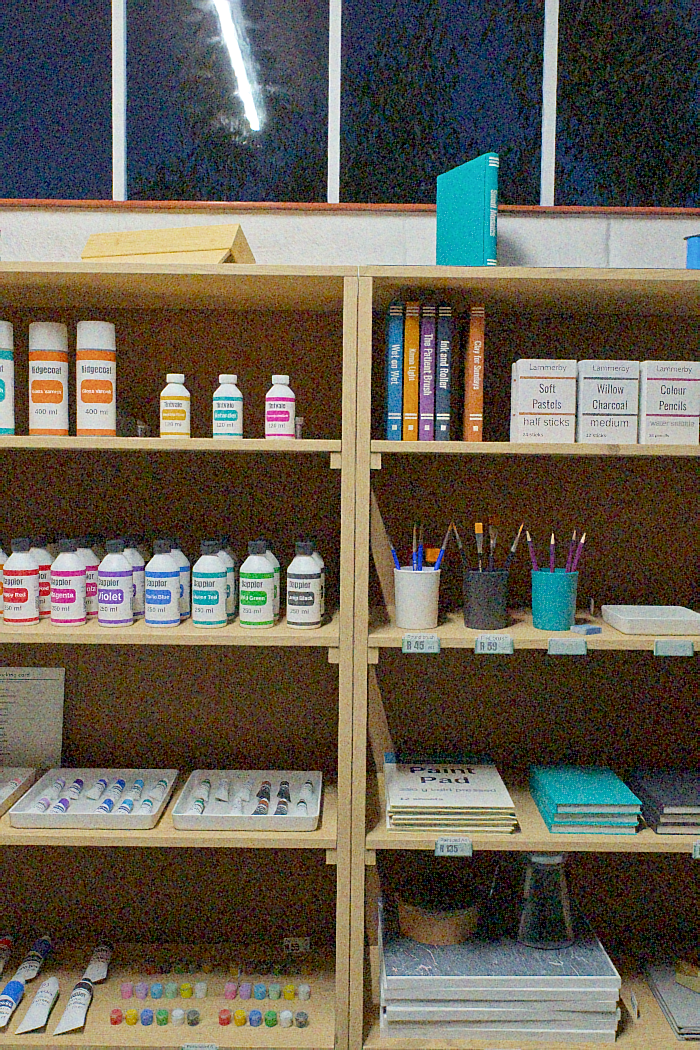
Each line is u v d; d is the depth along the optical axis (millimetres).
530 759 1944
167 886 1959
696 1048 1631
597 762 1945
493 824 1628
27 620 1634
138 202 1876
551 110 1976
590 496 1911
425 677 1933
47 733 1915
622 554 1919
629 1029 1684
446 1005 1648
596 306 1803
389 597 1923
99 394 1628
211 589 1625
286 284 1620
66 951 1928
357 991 1616
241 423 1644
